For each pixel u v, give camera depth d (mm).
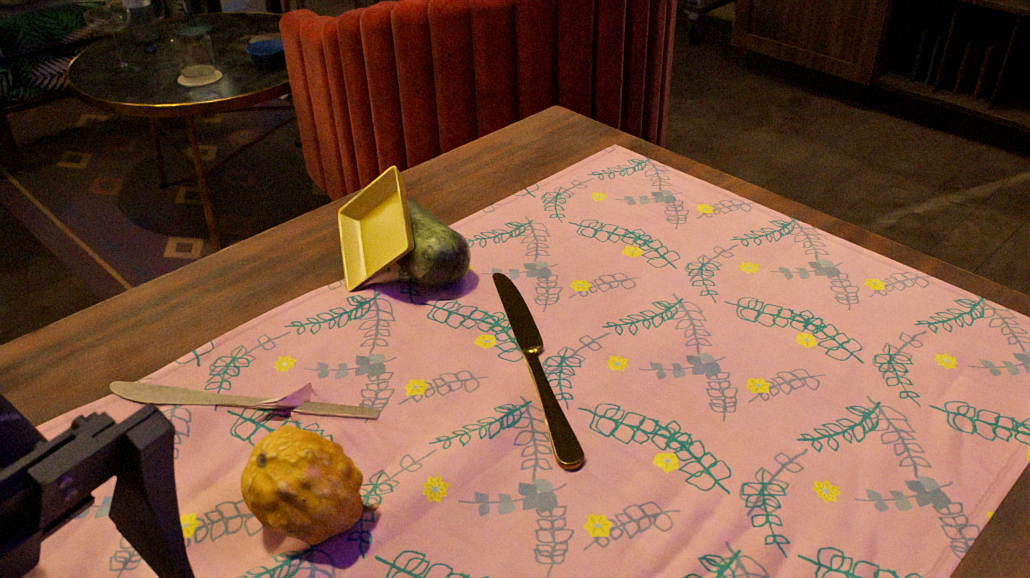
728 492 570
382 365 674
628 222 842
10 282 2051
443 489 568
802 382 656
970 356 679
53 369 675
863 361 675
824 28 2746
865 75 2709
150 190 2394
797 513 556
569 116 1040
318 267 786
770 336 700
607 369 669
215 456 599
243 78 1942
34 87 2364
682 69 3079
